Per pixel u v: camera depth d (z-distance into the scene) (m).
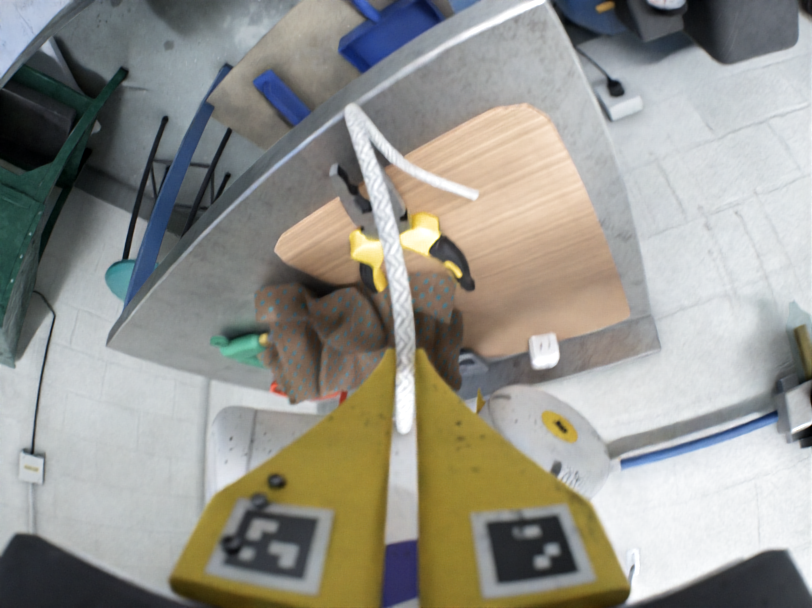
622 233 0.328
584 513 0.057
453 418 0.094
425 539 0.059
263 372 0.683
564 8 0.574
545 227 0.314
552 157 0.239
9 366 0.715
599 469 0.197
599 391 0.565
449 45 0.169
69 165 0.908
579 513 0.057
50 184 0.617
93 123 0.797
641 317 0.534
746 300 0.433
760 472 0.339
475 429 0.088
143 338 0.515
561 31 0.154
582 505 0.059
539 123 0.212
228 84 0.799
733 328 0.440
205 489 1.231
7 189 0.502
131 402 1.125
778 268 0.399
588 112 0.204
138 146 1.144
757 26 0.267
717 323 0.461
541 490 0.064
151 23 0.722
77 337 1.011
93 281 1.112
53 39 0.592
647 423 0.495
